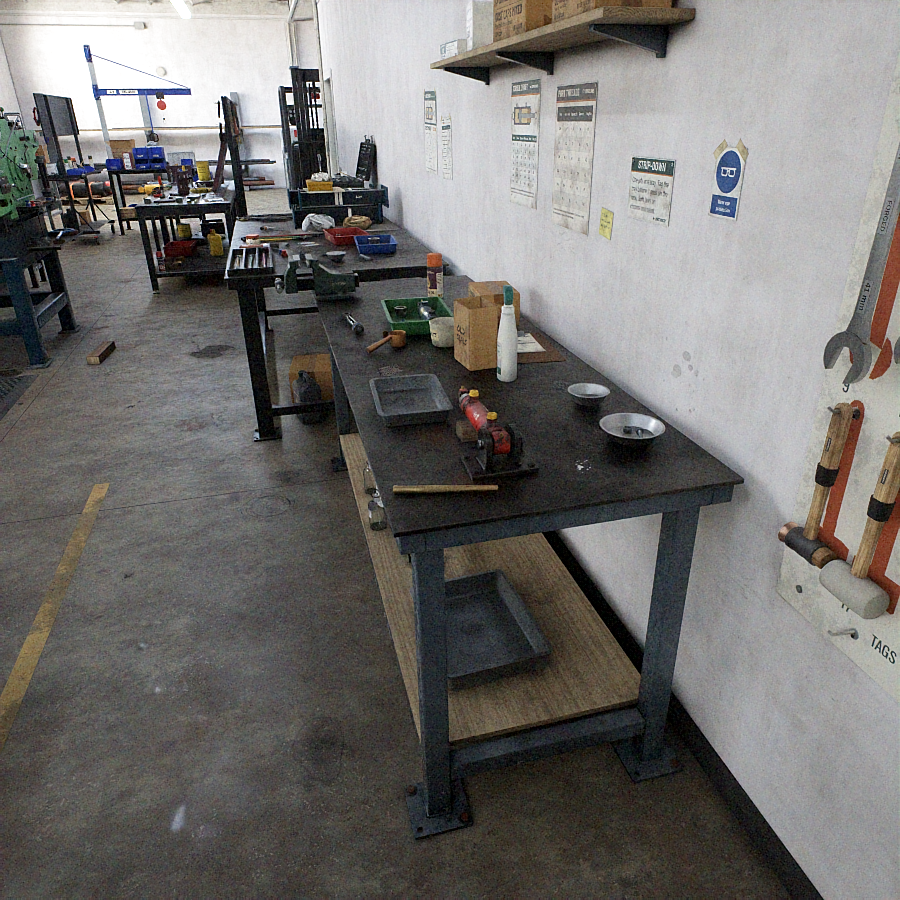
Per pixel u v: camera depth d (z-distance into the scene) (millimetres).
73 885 1591
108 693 2125
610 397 1872
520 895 1557
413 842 1674
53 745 1950
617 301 1996
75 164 10582
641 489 1409
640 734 1813
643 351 1887
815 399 1290
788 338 1338
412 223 4712
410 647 2028
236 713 2047
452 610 2172
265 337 5069
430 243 4254
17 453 3686
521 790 1800
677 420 1763
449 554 2458
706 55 1471
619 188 1903
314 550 2817
